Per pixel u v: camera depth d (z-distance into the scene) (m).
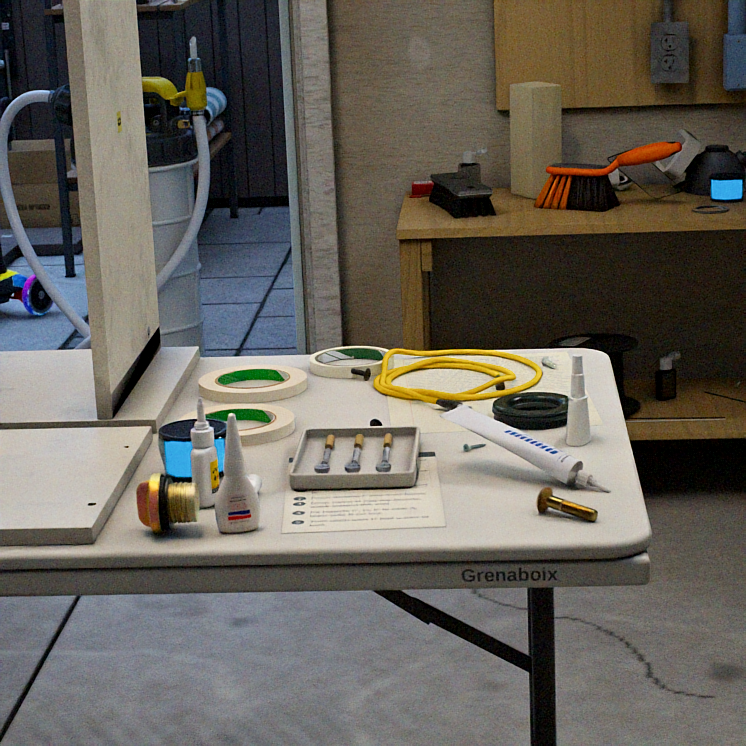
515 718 2.692
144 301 2.135
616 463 1.791
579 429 1.843
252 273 5.722
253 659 2.930
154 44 6.705
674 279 3.789
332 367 2.126
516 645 2.942
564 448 1.843
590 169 3.441
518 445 1.745
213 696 2.805
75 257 6.071
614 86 3.680
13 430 1.921
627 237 3.772
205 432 1.699
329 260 3.724
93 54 1.897
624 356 3.835
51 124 6.798
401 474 1.737
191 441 1.708
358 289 3.829
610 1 3.639
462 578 1.604
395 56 3.705
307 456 1.839
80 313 5.292
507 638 2.970
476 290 3.816
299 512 1.689
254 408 1.980
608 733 2.635
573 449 1.838
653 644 2.924
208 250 6.095
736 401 3.618
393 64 3.710
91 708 2.781
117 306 1.984
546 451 1.734
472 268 3.805
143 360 2.120
